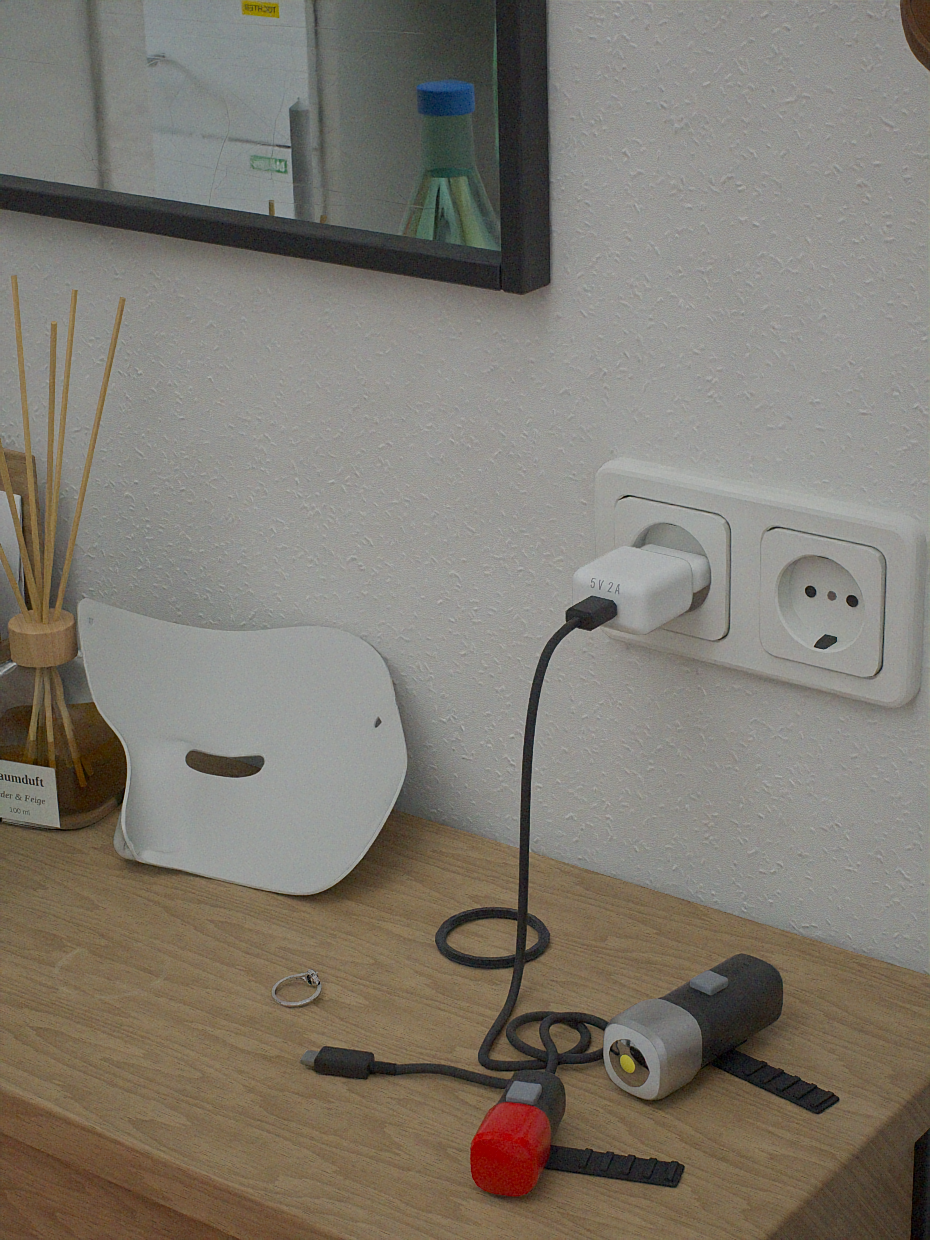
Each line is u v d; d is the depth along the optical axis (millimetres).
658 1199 937
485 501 1159
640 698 1142
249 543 1257
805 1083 1001
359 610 1227
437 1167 959
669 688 1131
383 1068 1015
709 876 1151
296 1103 1002
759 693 1103
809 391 1040
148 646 1240
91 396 1290
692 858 1154
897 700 1051
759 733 1109
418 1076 1017
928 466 1019
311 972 1081
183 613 1300
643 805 1161
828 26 984
